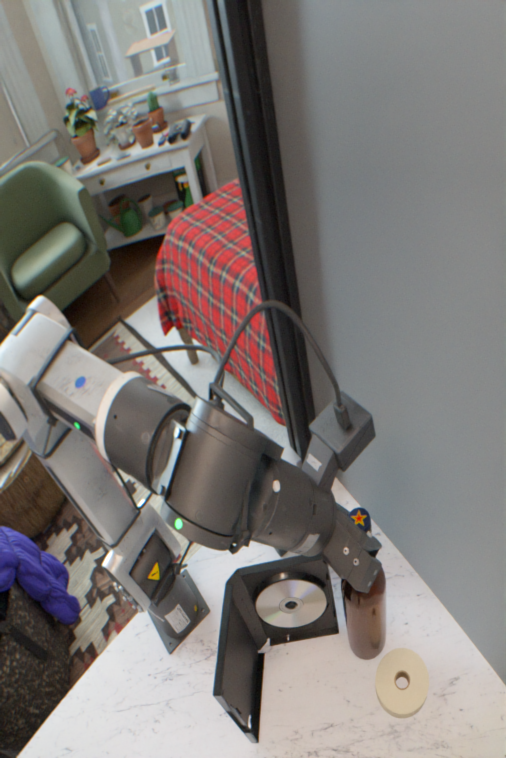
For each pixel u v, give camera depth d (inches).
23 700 46.36
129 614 58.81
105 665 26.35
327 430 13.76
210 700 25.62
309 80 10.71
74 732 25.25
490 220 10.03
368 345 18.13
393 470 22.84
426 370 16.21
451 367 15.02
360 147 11.40
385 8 7.53
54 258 63.16
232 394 69.45
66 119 58.98
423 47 7.74
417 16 7.23
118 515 18.98
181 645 26.55
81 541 62.35
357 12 8.04
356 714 25.29
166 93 63.56
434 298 13.55
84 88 58.90
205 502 10.55
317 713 25.33
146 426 10.11
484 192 9.57
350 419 13.68
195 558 28.12
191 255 49.24
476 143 8.74
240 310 47.32
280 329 20.45
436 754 24.67
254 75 11.36
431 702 25.40
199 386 70.48
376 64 8.90
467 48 7.10
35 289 63.61
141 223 79.68
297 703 25.49
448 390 15.91
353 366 20.06
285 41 10.10
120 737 25.13
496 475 16.54
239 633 22.59
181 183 77.06
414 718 25.19
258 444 10.77
